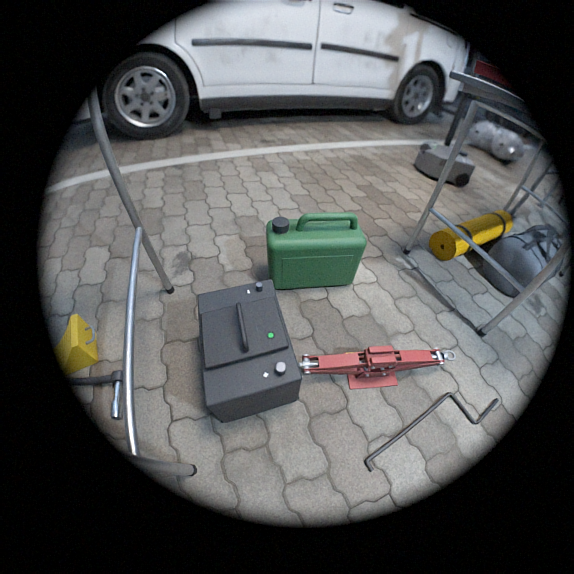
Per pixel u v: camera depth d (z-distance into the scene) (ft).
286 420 1.644
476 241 2.917
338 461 1.473
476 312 2.460
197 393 1.712
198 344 1.992
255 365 1.381
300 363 1.779
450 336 2.232
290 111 7.813
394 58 5.934
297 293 2.468
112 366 1.753
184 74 5.093
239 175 4.204
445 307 2.484
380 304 2.454
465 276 2.847
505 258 2.542
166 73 4.446
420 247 3.175
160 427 1.505
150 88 4.566
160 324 2.083
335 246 2.105
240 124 6.389
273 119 6.944
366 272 2.763
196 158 4.608
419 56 6.096
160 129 5.157
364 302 2.456
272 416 1.655
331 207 3.693
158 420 1.536
